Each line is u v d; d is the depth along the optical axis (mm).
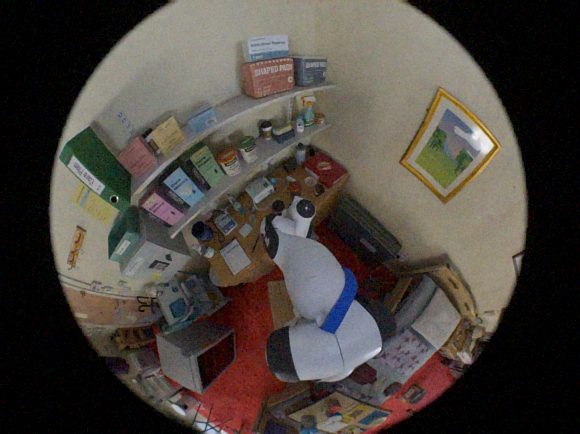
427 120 371
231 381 835
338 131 923
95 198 227
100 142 152
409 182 704
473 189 304
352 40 323
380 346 110
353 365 102
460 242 480
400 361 464
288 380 99
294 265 222
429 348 401
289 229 476
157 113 320
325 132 1027
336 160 1157
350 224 1302
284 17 249
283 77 436
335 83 635
